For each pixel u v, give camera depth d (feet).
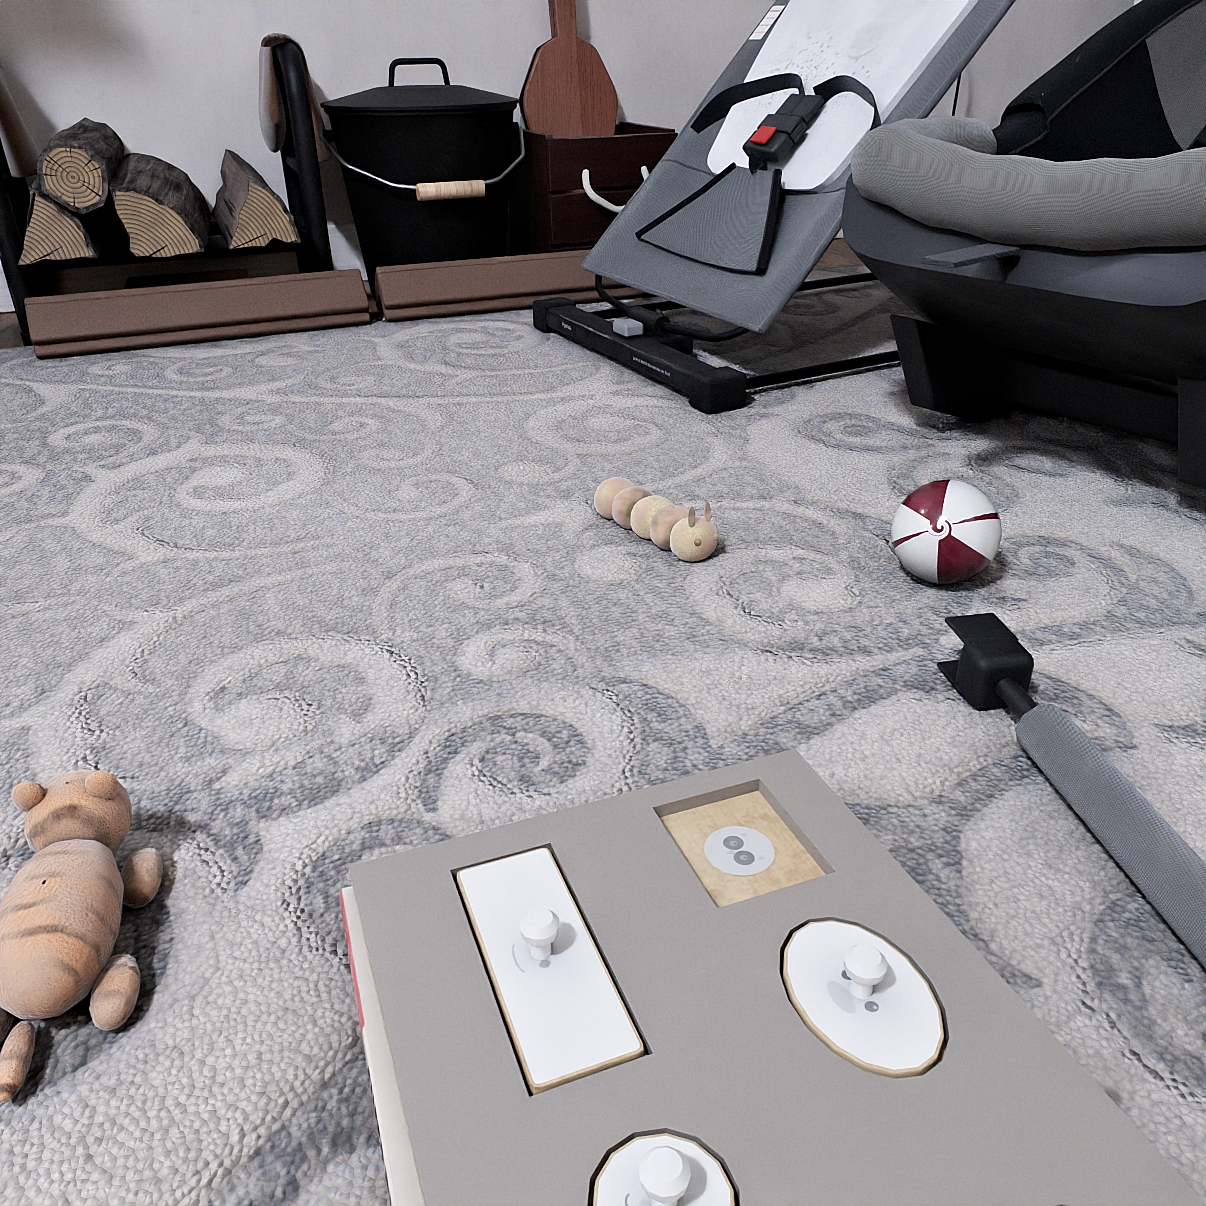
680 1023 1.129
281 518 2.582
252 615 2.144
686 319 4.359
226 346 4.073
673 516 2.343
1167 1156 1.085
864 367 3.689
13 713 1.839
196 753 1.728
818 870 1.365
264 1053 1.211
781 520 2.529
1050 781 1.631
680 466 2.858
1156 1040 1.210
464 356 3.894
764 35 4.052
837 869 1.334
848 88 3.550
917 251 2.418
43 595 2.236
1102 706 1.811
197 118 4.737
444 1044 1.109
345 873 1.472
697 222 3.848
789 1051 1.096
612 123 5.180
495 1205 0.955
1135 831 1.405
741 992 1.164
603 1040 1.109
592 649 2.005
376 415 3.289
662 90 5.463
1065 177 2.078
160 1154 1.102
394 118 4.251
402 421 3.233
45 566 2.361
